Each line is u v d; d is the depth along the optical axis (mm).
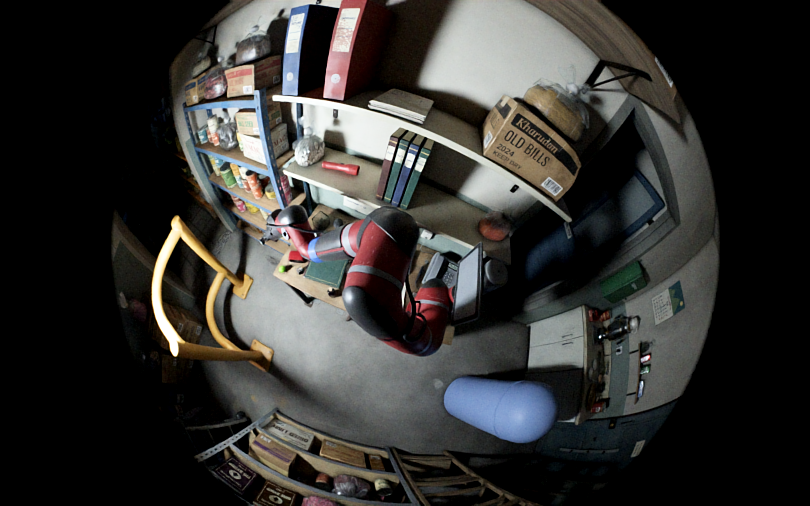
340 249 445
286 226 513
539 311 1656
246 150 603
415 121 416
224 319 1041
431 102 486
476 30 275
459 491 412
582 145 444
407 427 1149
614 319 1173
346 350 1382
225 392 683
